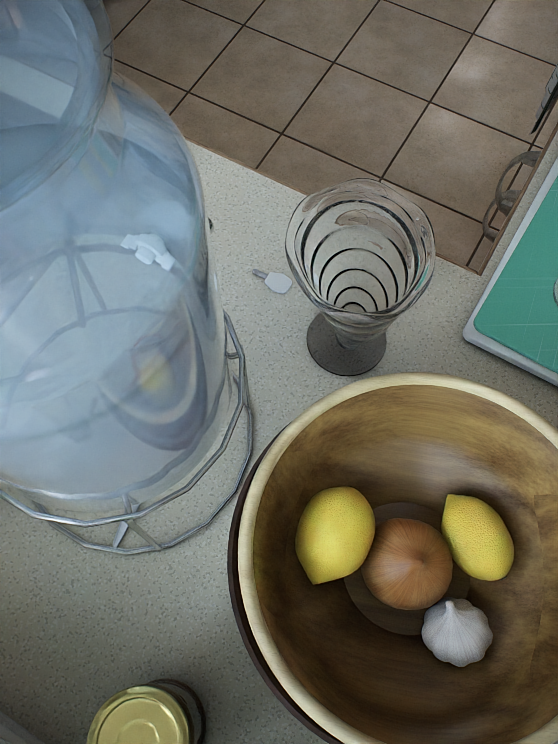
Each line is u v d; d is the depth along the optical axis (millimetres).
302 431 530
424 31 2137
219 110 2011
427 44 2114
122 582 603
